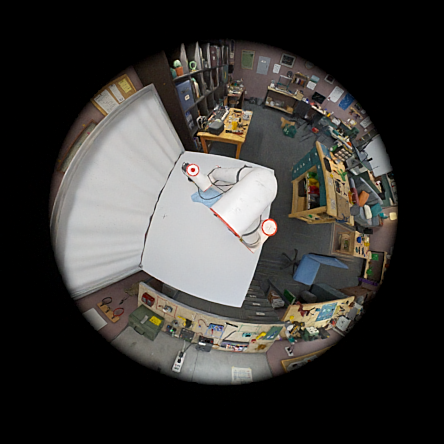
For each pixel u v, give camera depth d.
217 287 0.634
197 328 0.477
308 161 1.156
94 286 0.220
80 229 0.200
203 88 0.710
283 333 0.525
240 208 0.180
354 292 0.730
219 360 0.305
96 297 0.346
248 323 0.486
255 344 0.416
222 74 0.811
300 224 1.513
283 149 1.883
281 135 2.006
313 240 1.438
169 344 0.348
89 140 0.143
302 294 1.173
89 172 0.205
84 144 0.129
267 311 0.648
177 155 0.856
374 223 0.941
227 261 0.679
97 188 0.267
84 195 0.204
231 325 0.475
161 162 0.687
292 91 1.550
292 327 0.487
